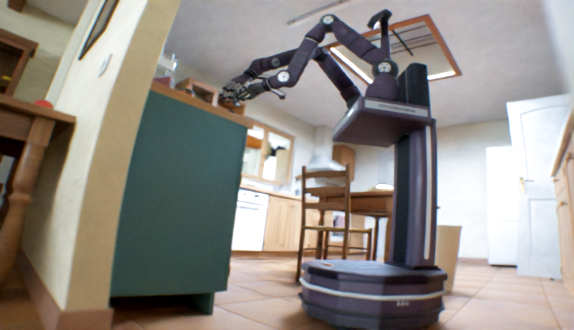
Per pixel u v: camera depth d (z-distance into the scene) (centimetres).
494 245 348.0
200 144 113.2
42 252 96.4
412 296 95.3
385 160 553.3
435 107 428.5
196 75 375.9
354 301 98.5
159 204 98.3
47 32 280.3
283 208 385.0
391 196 218.3
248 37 304.7
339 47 327.4
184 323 92.4
